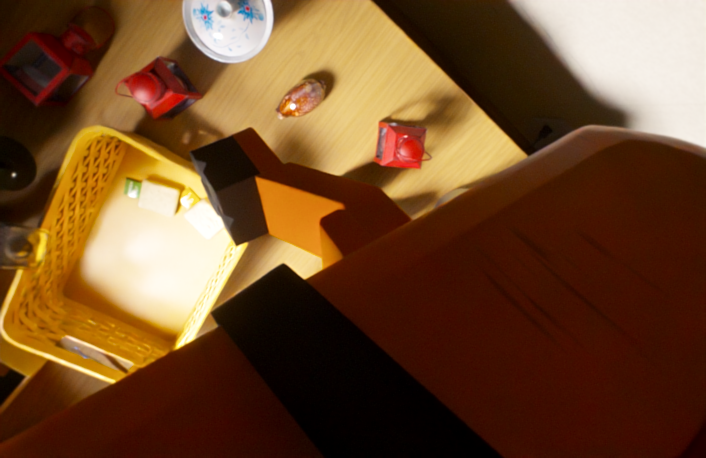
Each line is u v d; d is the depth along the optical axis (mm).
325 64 515
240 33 424
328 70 517
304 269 603
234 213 77
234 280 596
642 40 541
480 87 1155
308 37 502
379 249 51
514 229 53
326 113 534
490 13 765
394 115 544
